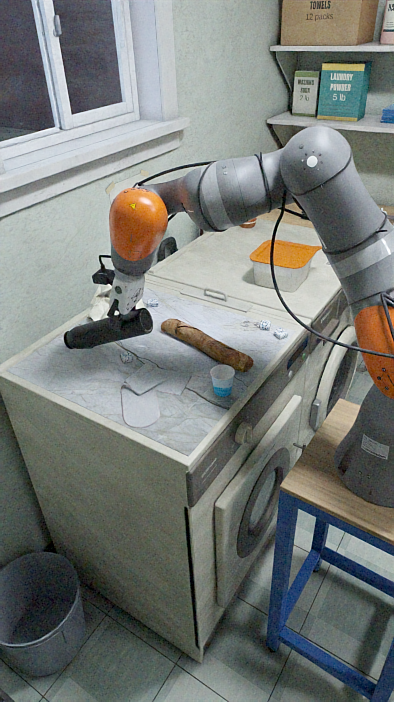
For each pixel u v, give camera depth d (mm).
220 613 1615
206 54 1844
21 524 1734
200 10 1743
